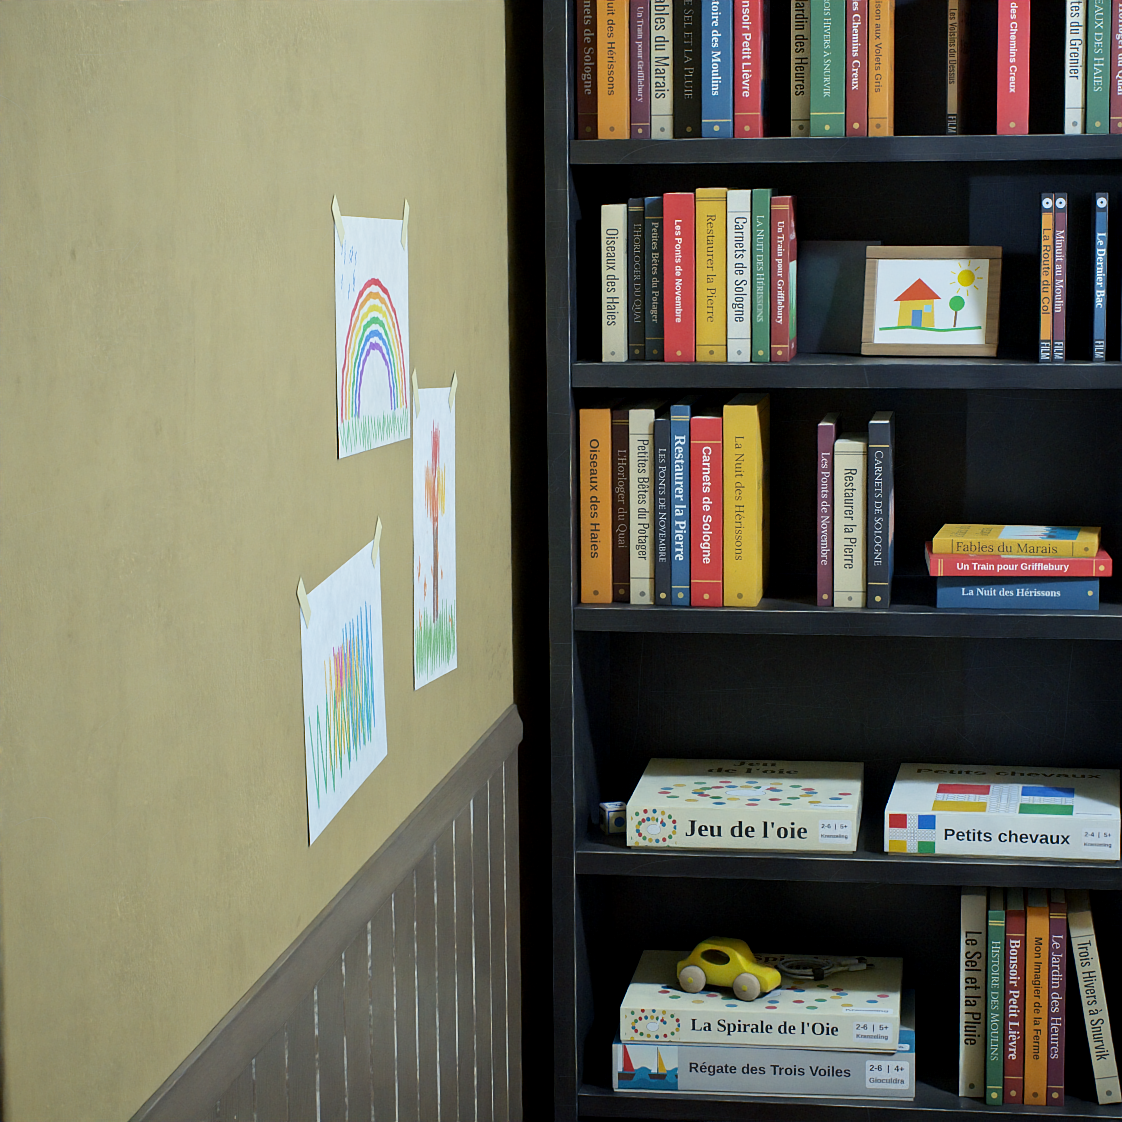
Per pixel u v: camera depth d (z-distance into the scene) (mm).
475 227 3049
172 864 1962
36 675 1681
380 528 2598
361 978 2505
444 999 2878
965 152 3119
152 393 1903
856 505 3224
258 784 2187
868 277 3277
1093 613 3181
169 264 1938
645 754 3580
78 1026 1766
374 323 2565
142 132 1874
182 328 1970
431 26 2804
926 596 3318
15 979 1652
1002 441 3453
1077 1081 3373
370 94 2540
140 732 1886
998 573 3201
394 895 2633
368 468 2551
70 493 1738
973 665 3498
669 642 3554
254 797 2176
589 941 3427
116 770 1836
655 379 3209
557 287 3208
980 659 3495
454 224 2933
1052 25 3374
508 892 3248
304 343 2313
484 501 3122
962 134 3295
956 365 3154
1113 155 3094
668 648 3556
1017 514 3463
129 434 1854
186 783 1994
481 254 3086
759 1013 3313
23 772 1661
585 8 3202
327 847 2414
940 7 3391
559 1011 3330
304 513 2320
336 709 2437
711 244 3205
